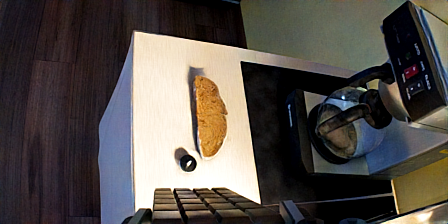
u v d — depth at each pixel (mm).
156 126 693
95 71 1488
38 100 1328
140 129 676
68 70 1435
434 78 469
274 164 772
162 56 762
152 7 1753
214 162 716
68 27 1509
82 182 1288
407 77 508
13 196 1145
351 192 836
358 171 810
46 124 1308
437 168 807
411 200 873
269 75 867
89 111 1410
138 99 699
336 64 1205
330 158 776
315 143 774
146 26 1692
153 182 647
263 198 727
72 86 1417
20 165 1202
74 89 1416
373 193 868
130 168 657
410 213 566
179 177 672
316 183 801
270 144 788
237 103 797
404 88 521
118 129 836
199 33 1813
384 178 869
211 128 728
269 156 774
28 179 1197
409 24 520
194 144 713
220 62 822
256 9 1751
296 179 781
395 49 546
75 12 1553
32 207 1164
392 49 552
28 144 1246
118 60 1557
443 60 490
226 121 750
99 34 1565
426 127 540
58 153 1288
